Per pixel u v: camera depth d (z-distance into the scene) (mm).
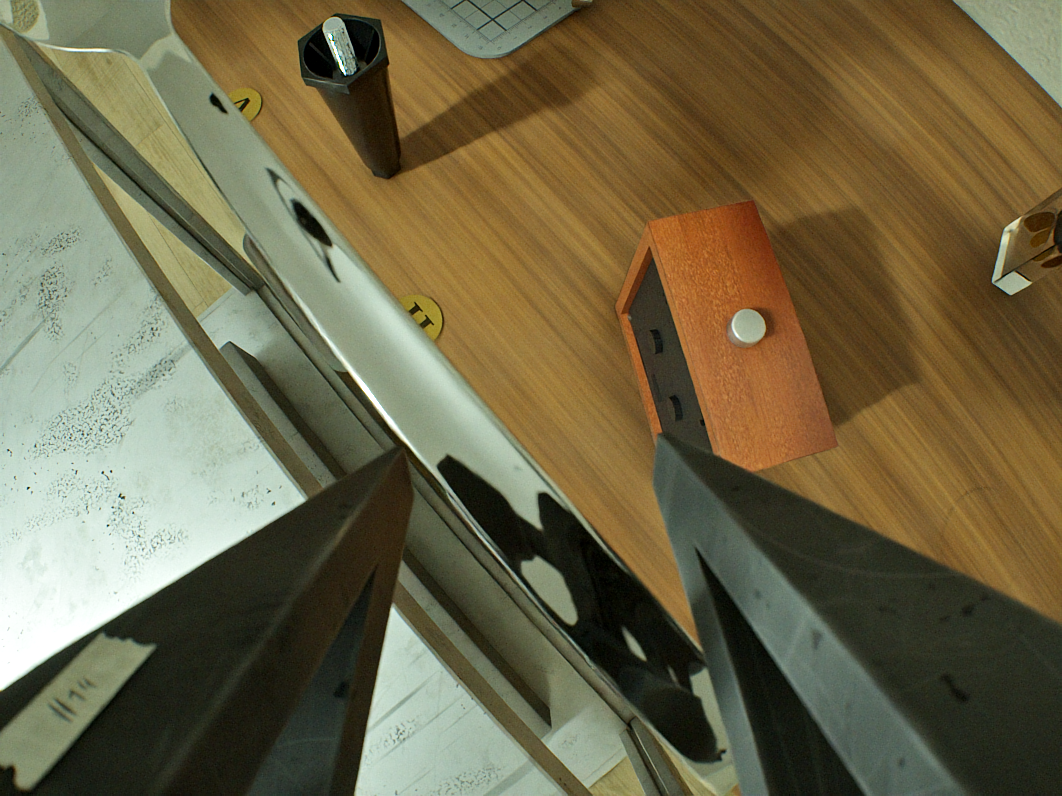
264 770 63
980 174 358
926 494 317
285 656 54
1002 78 375
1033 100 372
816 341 337
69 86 524
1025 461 319
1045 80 374
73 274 316
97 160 618
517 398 334
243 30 391
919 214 352
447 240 353
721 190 357
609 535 318
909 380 331
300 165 366
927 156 361
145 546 285
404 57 381
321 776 63
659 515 320
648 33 381
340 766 65
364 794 260
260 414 338
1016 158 361
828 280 344
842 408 329
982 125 366
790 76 374
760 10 386
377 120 300
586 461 326
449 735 265
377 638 80
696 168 360
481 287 347
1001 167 359
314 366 1014
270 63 383
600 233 352
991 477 318
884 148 362
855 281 344
